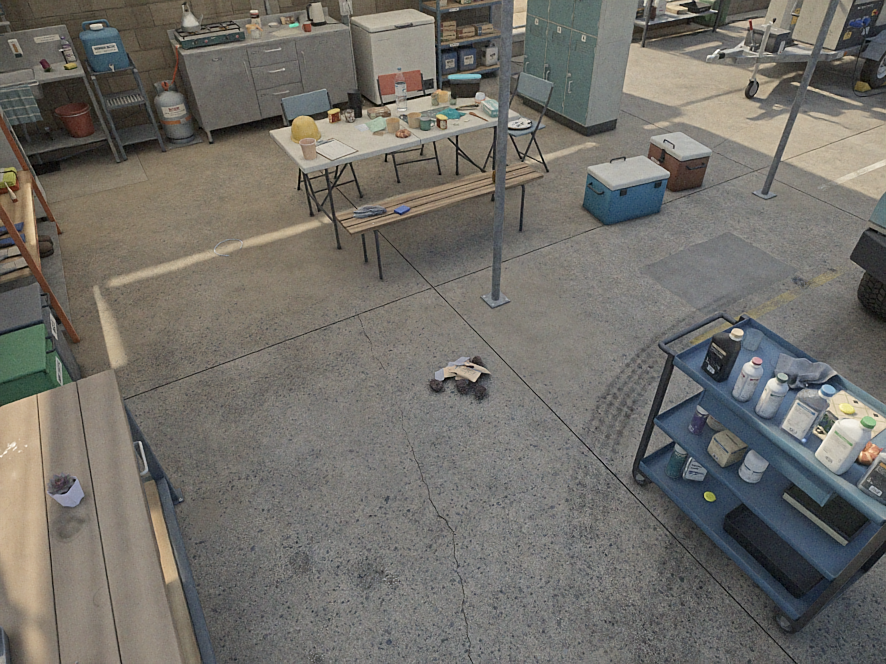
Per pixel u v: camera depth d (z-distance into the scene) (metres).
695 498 2.645
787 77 7.519
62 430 2.097
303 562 2.609
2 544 1.761
